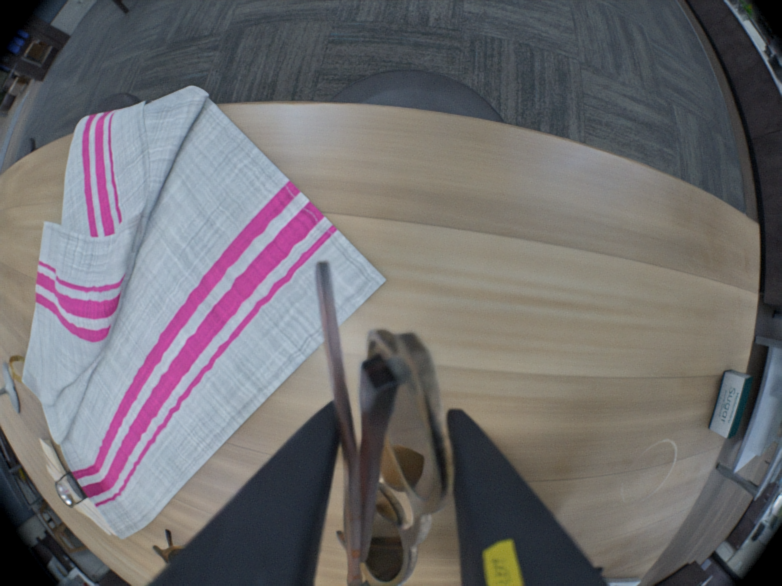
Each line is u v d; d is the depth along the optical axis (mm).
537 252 231
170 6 1119
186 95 235
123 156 228
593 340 233
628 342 232
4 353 249
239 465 241
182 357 236
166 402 238
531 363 234
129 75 1137
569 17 1100
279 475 67
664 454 236
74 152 223
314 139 231
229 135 230
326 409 96
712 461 235
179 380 237
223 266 233
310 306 233
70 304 209
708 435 234
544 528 54
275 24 1124
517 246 231
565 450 236
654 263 230
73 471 205
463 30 1115
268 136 231
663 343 232
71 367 223
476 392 235
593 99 1117
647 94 1107
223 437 239
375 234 233
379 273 232
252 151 230
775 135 655
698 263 229
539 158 229
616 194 229
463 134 229
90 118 237
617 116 1117
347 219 233
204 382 237
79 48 1127
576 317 232
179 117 219
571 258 231
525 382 235
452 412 100
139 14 1120
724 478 1168
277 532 51
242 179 231
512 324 233
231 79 1135
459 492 73
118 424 241
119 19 1120
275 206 231
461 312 234
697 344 231
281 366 235
